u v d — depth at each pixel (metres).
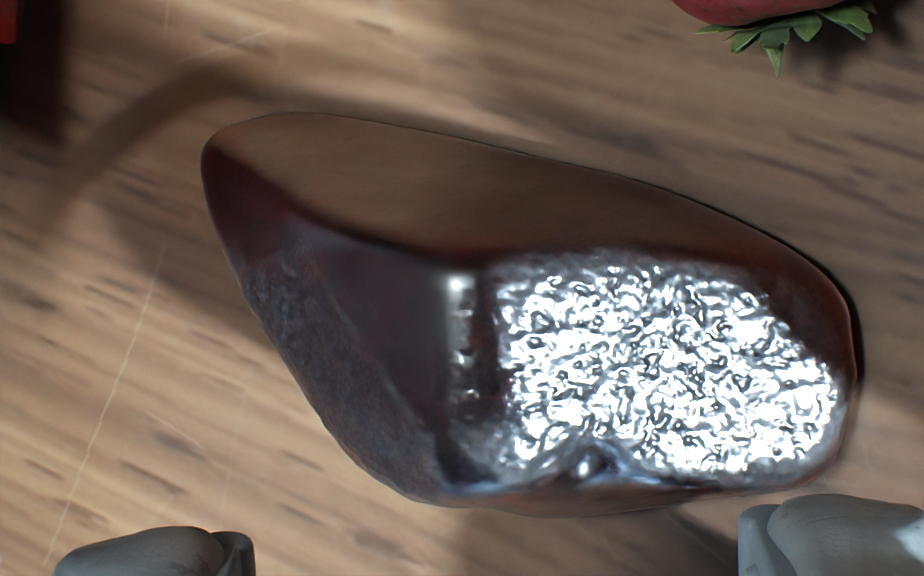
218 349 0.272
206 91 0.270
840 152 0.226
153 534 0.163
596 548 0.244
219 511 0.273
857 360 0.226
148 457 0.279
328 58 0.260
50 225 0.286
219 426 0.272
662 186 0.237
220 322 0.271
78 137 0.283
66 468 0.287
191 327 0.274
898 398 0.224
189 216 0.273
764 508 0.165
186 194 0.273
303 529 0.266
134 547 0.160
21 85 0.288
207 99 0.270
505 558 0.251
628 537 0.242
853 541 0.155
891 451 0.225
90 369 0.283
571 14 0.242
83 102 0.282
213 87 0.269
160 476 0.278
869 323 0.225
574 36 0.242
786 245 0.230
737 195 0.233
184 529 0.164
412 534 0.257
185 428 0.275
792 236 0.229
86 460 0.285
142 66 0.276
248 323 0.269
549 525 0.247
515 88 0.247
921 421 0.223
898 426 0.224
